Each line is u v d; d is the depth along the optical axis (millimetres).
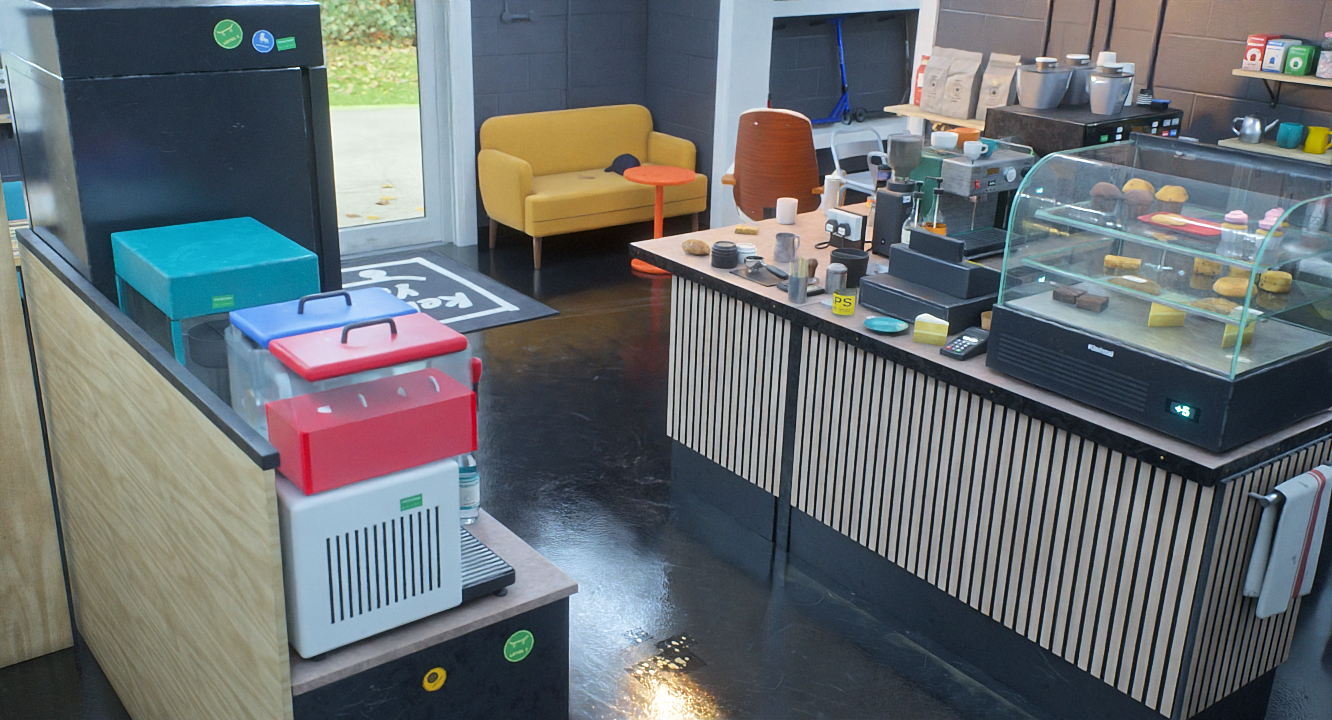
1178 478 3091
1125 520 3234
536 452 5048
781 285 4172
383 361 2273
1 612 3587
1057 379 3334
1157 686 3261
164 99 2952
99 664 3653
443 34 7473
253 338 2378
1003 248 4608
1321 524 3223
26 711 3457
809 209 6822
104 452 3084
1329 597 4208
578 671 3669
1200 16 5317
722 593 4088
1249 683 3444
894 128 9466
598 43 8070
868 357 3843
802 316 3984
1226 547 3093
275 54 3073
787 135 6577
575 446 5111
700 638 3844
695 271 4380
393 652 2435
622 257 7713
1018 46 6038
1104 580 3337
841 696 3598
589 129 7957
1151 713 3304
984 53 6198
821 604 4046
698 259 4498
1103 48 5667
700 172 8117
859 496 3997
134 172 2961
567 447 5100
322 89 3167
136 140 2943
